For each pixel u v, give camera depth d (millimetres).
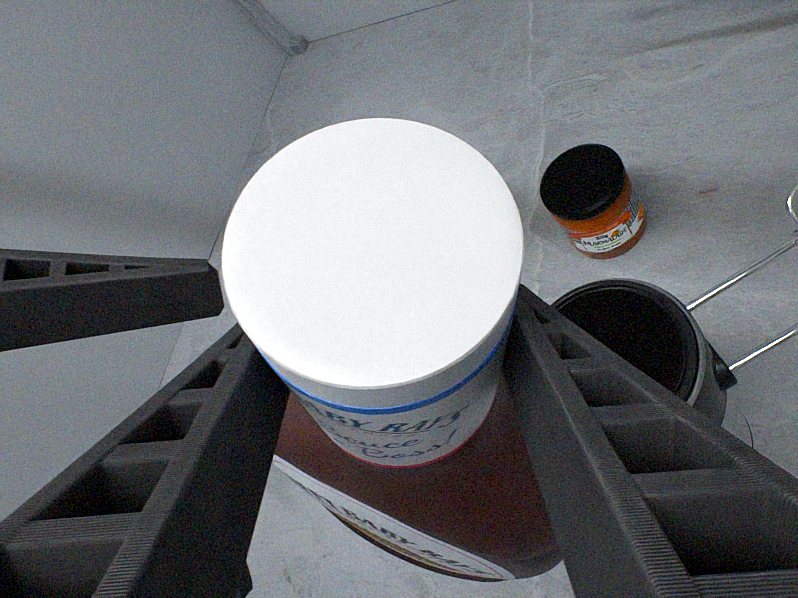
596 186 485
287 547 603
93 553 57
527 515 157
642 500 55
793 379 435
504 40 722
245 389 86
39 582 58
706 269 496
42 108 686
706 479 57
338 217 86
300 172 89
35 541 57
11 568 57
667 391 72
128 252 769
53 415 705
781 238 476
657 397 71
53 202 698
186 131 828
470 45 750
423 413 92
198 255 848
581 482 64
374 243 84
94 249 736
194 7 833
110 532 57
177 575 59
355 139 90
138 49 772
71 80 710
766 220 487
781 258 470
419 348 78
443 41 780
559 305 343
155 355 802
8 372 667
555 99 647
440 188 86
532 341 87
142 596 51
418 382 78
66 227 710
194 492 64
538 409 84
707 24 586
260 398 94
